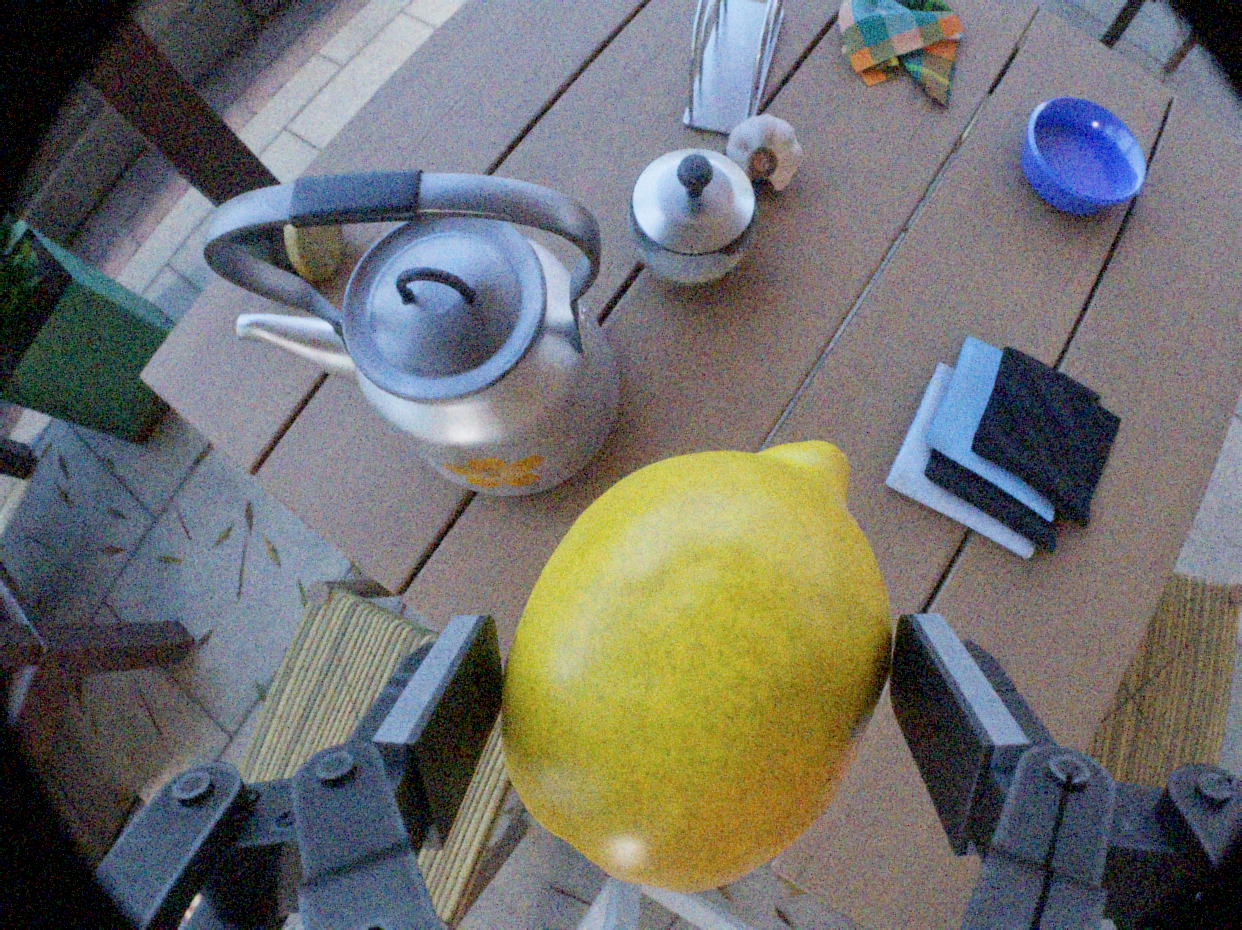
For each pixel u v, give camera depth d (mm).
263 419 433
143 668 931
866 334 431
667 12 497
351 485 421
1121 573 392
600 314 442
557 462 362
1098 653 382
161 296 1175
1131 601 388
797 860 364
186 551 1064
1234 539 1008
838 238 447
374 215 194
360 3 1319
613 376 385
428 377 275
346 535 414
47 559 1069
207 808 68
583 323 295
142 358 1002
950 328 431
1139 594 388
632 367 432
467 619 113
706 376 429
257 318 299
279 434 433
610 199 459
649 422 423
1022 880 52
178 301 1171
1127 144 432
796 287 440
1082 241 442
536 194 203
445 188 196
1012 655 384
